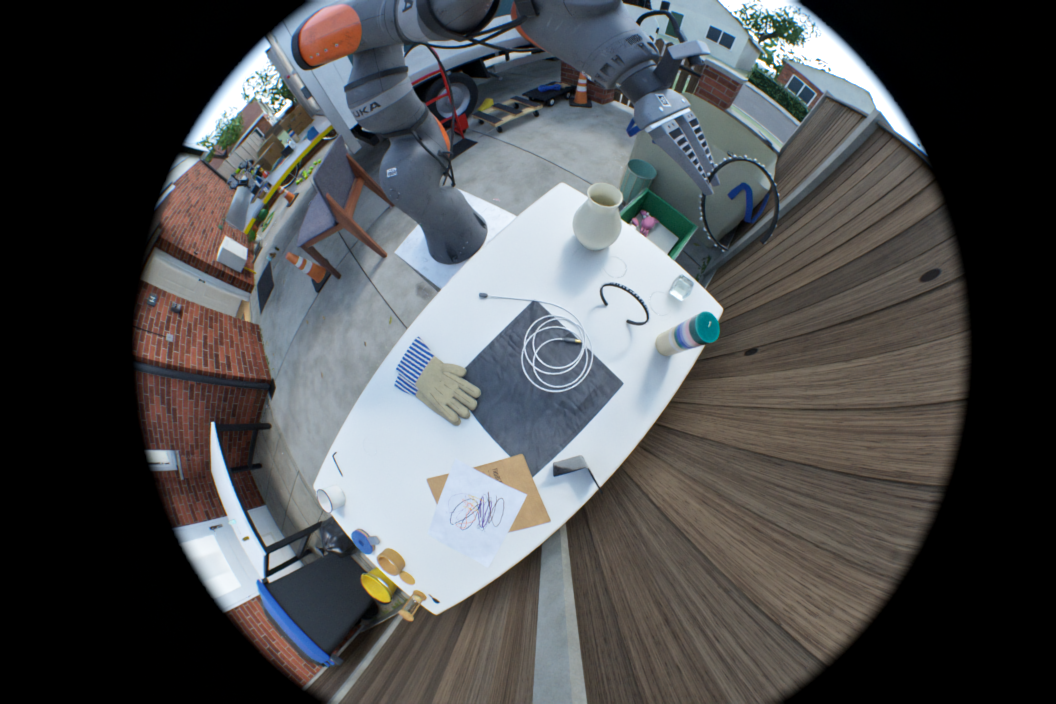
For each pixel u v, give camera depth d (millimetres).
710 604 140
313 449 1201
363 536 467
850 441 120
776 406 308
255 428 974
